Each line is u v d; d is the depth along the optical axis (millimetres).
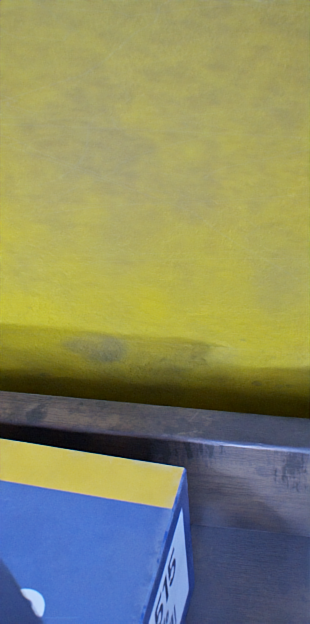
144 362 507
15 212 458
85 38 395
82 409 479
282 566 487
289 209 432
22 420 477
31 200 452
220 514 495
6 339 513
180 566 443
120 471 429
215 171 426
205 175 428
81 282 479
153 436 467
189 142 419
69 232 461
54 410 480
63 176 441
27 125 426
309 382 497
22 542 409
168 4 380
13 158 439
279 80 393
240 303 471
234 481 477
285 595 477
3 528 414
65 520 415
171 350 499
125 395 526
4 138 433
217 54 390
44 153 434
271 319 475
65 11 389
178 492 421
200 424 469
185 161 425
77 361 515
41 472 431
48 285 484
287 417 468
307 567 486
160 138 420
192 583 477
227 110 406
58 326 501
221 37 385
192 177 430
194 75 398
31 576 399
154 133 419
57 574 399
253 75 394
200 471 477
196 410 474
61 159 435
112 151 428
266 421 467
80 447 480
